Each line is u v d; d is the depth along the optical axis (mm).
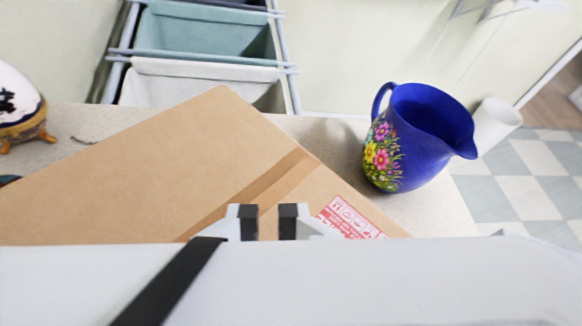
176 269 84
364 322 74
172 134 290
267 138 311
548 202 1784
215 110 320
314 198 278
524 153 2017
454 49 1514
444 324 74
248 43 975
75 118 381
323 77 1551
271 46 892
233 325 72
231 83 769
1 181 306
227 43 965
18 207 223
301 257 96
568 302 81
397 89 349
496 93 1802
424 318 75
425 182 356
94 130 376
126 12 994
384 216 282
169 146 281
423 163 326
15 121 299
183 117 306
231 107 327
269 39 925
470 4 1334
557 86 2677
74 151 354
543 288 85
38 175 241
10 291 80
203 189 262
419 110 385
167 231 234
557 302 81
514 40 1515
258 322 73
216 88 340
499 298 82
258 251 98
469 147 303
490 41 1502
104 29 810
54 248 99
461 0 1310
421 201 409
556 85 2684
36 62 515
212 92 335
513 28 1459
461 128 343
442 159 320
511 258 98
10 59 452
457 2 1319
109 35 846
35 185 236
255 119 323
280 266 92
